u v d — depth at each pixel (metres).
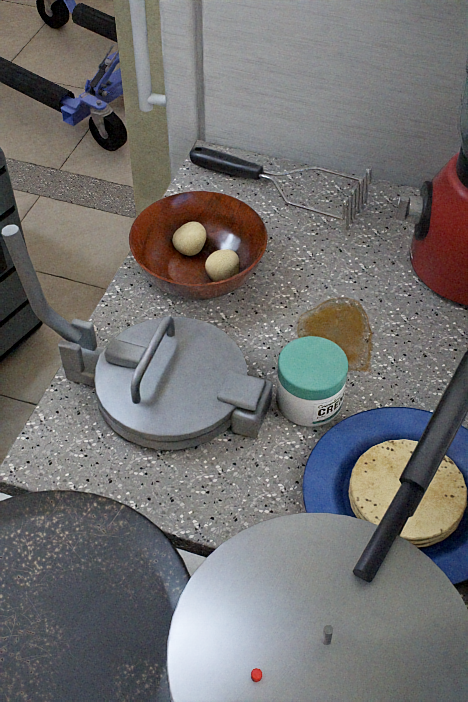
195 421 0.967
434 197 1.079
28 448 0.992
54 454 0.987
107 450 0.990
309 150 1.347
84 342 1.044
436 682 0.631
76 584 0.849
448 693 0.629
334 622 0.647
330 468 0.960
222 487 0.961
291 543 0.700
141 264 1.087
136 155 2.393
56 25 3.188
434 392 1.044
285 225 1.223
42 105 2.907
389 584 0.675
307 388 0.957
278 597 0.663
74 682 0.791
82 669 0.799
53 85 2.764
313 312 1.122
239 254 1.167
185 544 0.933
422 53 1.175
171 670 0.642
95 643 0.813
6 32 3.177
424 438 0.726
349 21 1.175
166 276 1.146
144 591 0.845
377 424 0.997
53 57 3.081
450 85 1.195
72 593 0.844
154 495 0.955
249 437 1.002
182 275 1.152
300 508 0.946
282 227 1.220
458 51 1.157
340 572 0.678
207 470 0.975
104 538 0.880
